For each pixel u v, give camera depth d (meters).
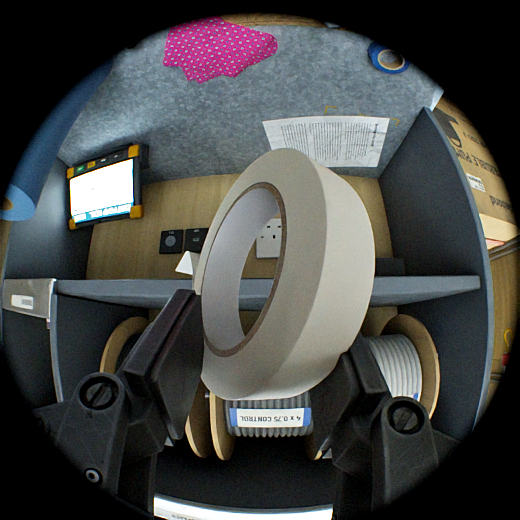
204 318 0.093
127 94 0.254
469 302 0.227
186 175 0.534
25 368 0.262
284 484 0.223
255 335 0.056
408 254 0.412
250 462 0.288
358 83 0.248
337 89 0.271
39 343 0.323
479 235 0.202
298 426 0.261
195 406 0.255
